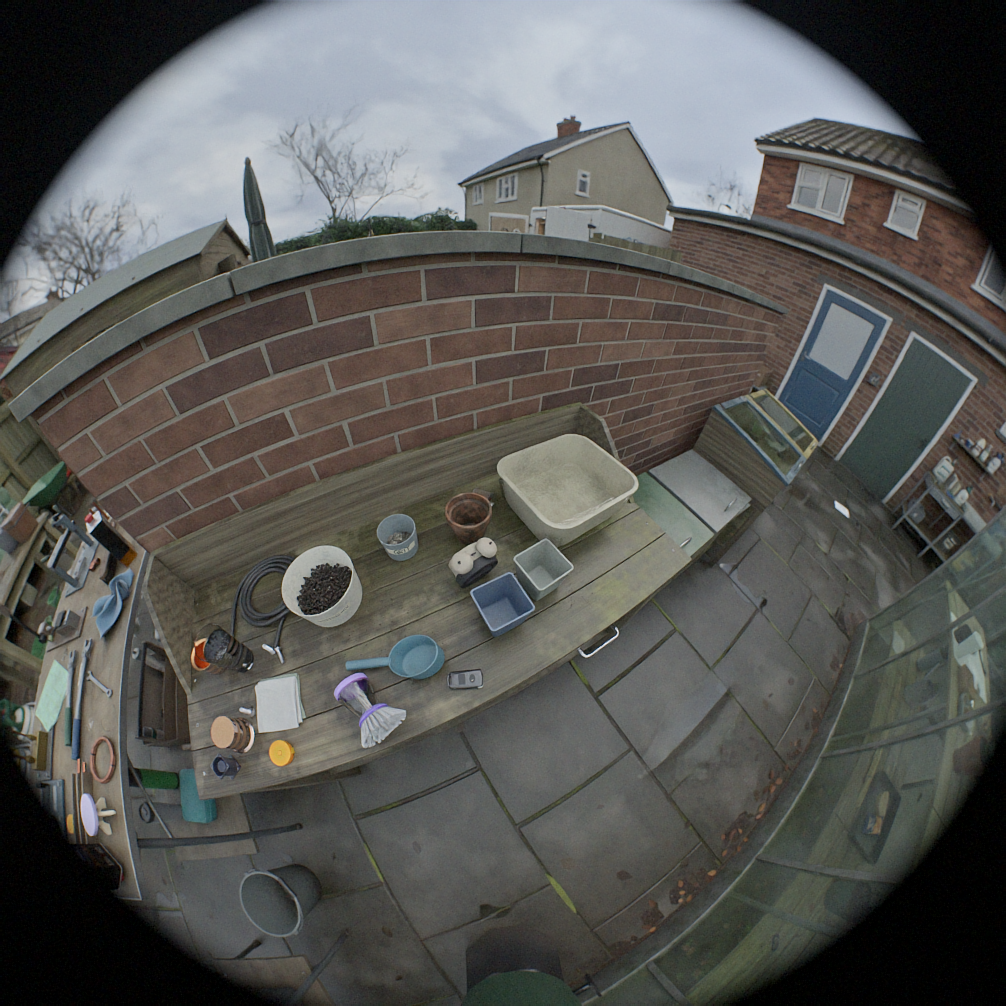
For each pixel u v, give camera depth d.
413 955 0.351
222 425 0.458
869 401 2.124
